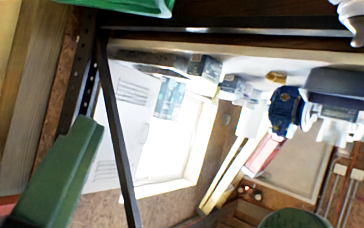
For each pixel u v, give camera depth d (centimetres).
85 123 8.5
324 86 57.0
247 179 385.7
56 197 6.2
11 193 105.9
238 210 385.1
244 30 57.3
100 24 86.7
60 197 6.3
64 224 5.9
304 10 58.0
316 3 56.7
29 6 100.3
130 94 122.1
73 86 93.2
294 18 50.4
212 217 309.8
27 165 108.6
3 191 103.0
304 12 57.9
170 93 150.8
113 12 89.7
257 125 140.2
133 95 124.0
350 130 138.9
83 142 7.8
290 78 76.5
